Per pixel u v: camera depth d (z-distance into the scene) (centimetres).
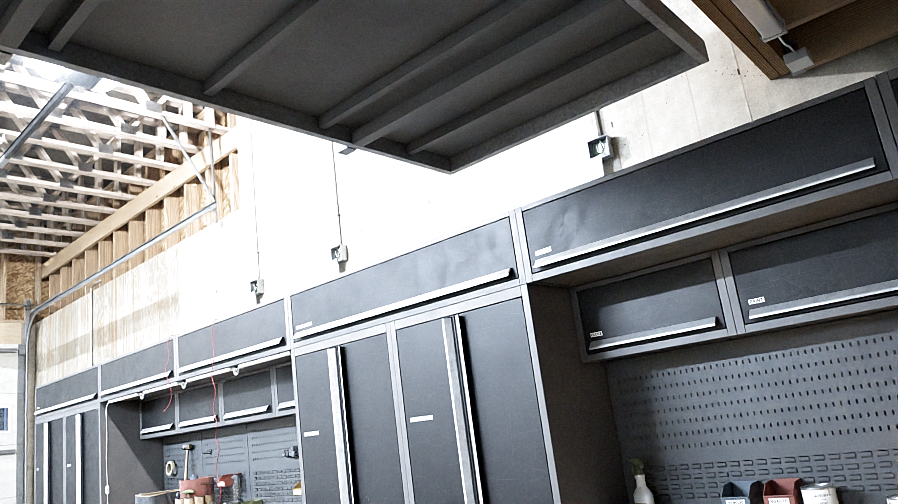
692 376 272.0
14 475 773.3
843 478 231.8
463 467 277.4
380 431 315.8
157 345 476.7
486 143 275.0
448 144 274.1
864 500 227.2
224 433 501.7
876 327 230.3
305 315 363.2
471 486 275.5
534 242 267.8
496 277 275.1
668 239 230.4
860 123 194.1
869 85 193.2
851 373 234.0
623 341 269.9
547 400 258.4
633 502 283.3
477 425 277.8
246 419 449.2
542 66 221.2
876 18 240.9
